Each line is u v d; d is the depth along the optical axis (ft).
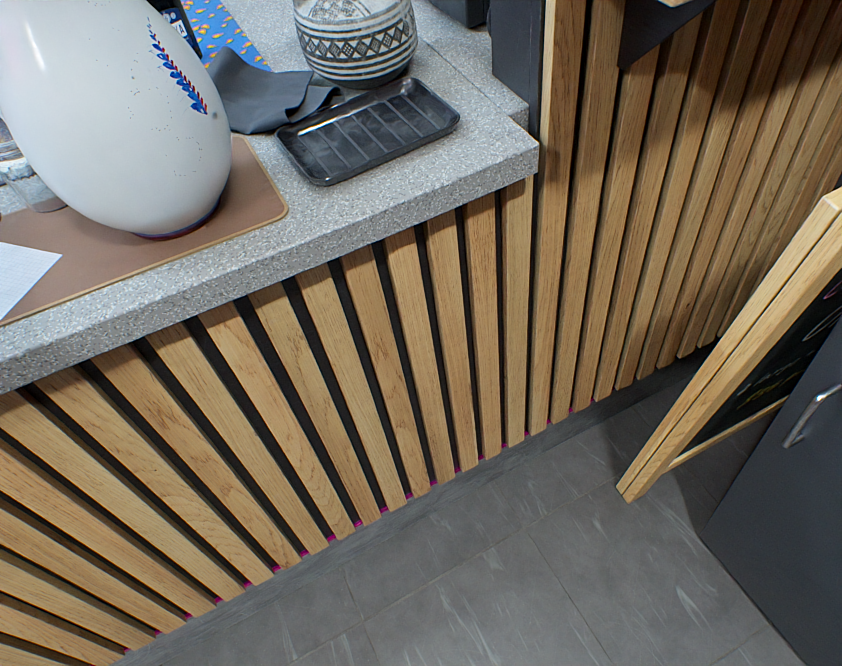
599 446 4.857
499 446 4.268
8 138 2.109
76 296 2.023
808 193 3.861
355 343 2.871
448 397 3.607
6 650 3.132
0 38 1.616
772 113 3.107
